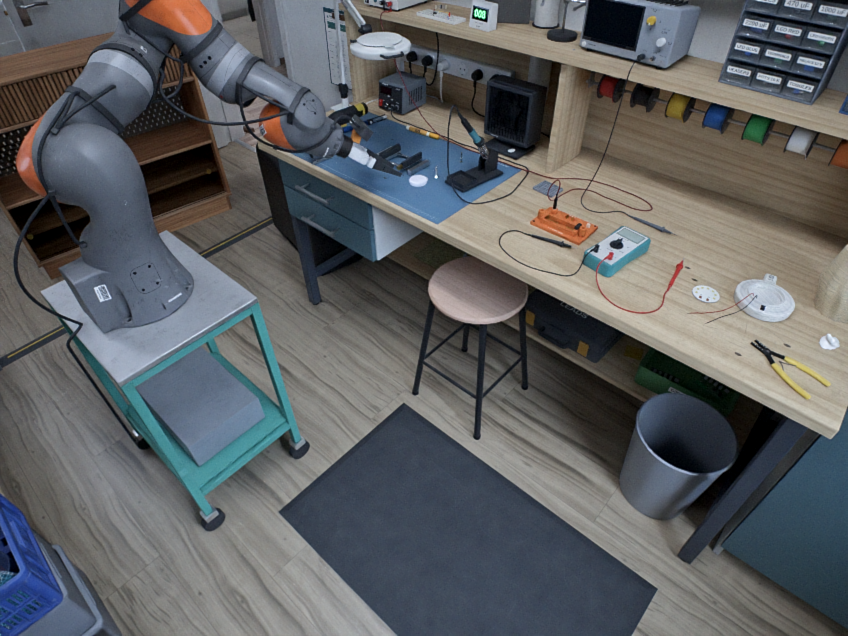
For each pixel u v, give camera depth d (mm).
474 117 1916
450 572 1507
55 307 1291
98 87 1057
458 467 1753
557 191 1384
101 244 1113
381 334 2215
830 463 1100
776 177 1385
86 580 1459
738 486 1220
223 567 1530
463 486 1703
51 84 2107
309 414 1925
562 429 1859
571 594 1456
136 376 1141
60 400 1987
